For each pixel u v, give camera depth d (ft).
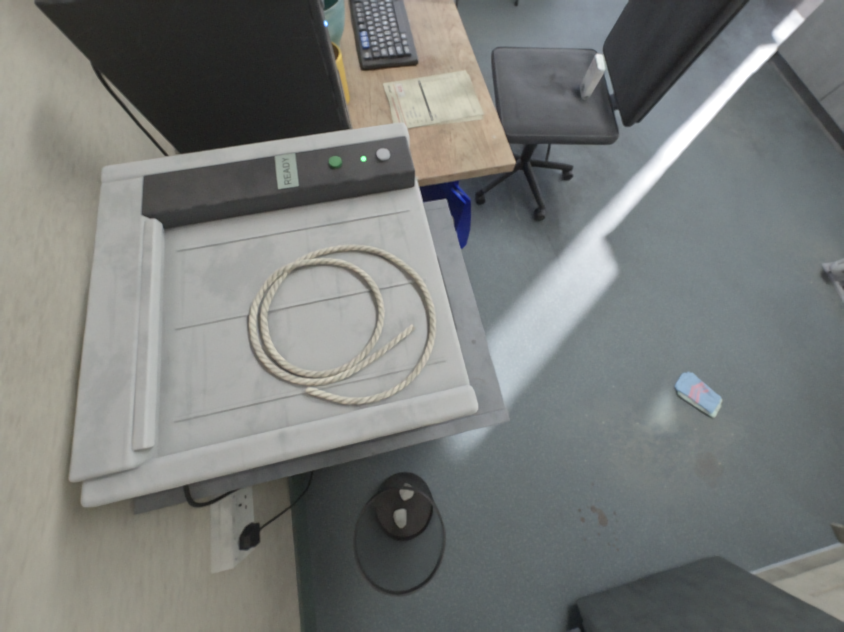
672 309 4.389
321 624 3.196
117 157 1.942
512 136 3.367
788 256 4.713
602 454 3.777
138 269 1.035
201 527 1.996
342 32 2.244
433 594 3.301
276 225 1.204
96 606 1.331
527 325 4.251
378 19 2.415
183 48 1.230
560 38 6.070
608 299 4.406
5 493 1.124
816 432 3.933
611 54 3.543
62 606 1.218
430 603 3.277
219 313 1.090
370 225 1.217
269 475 1.547
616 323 4.299
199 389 1.010
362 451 1.593
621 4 6.452
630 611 2.905
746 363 4.181
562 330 4.244
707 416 3.953
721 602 2.774
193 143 1.619
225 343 1.058
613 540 3.504
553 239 4.679
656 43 2.915
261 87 1.433
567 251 4.623
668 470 3.744
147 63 1.250
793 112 5.648
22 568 1.127
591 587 3.363
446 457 3.713
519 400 3.942
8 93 1.405
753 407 4.005
